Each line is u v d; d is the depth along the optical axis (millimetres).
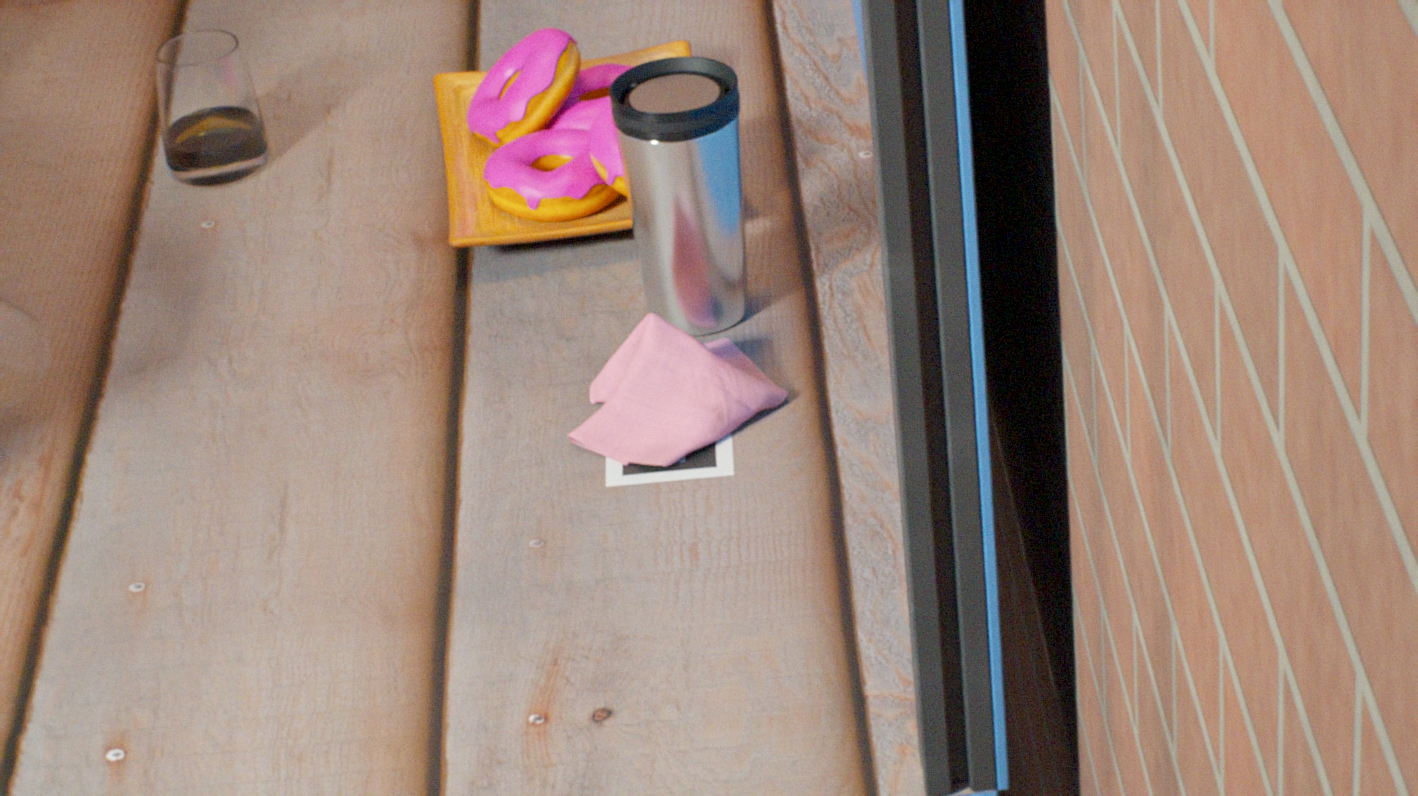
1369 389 844
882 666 1869
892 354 1614
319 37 2672
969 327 1607
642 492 2047
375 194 2424
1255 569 1073
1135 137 1263
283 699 1895
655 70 2173
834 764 1796
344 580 1994
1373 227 815
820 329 2196
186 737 1872
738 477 2051
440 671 1905
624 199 2359
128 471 2125
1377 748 884
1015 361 1924
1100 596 1579
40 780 1849
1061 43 1489
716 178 2138
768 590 1944
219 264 2355
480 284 2293
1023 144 1727
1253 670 1100
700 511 2022
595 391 2143
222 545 2040
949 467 1651
